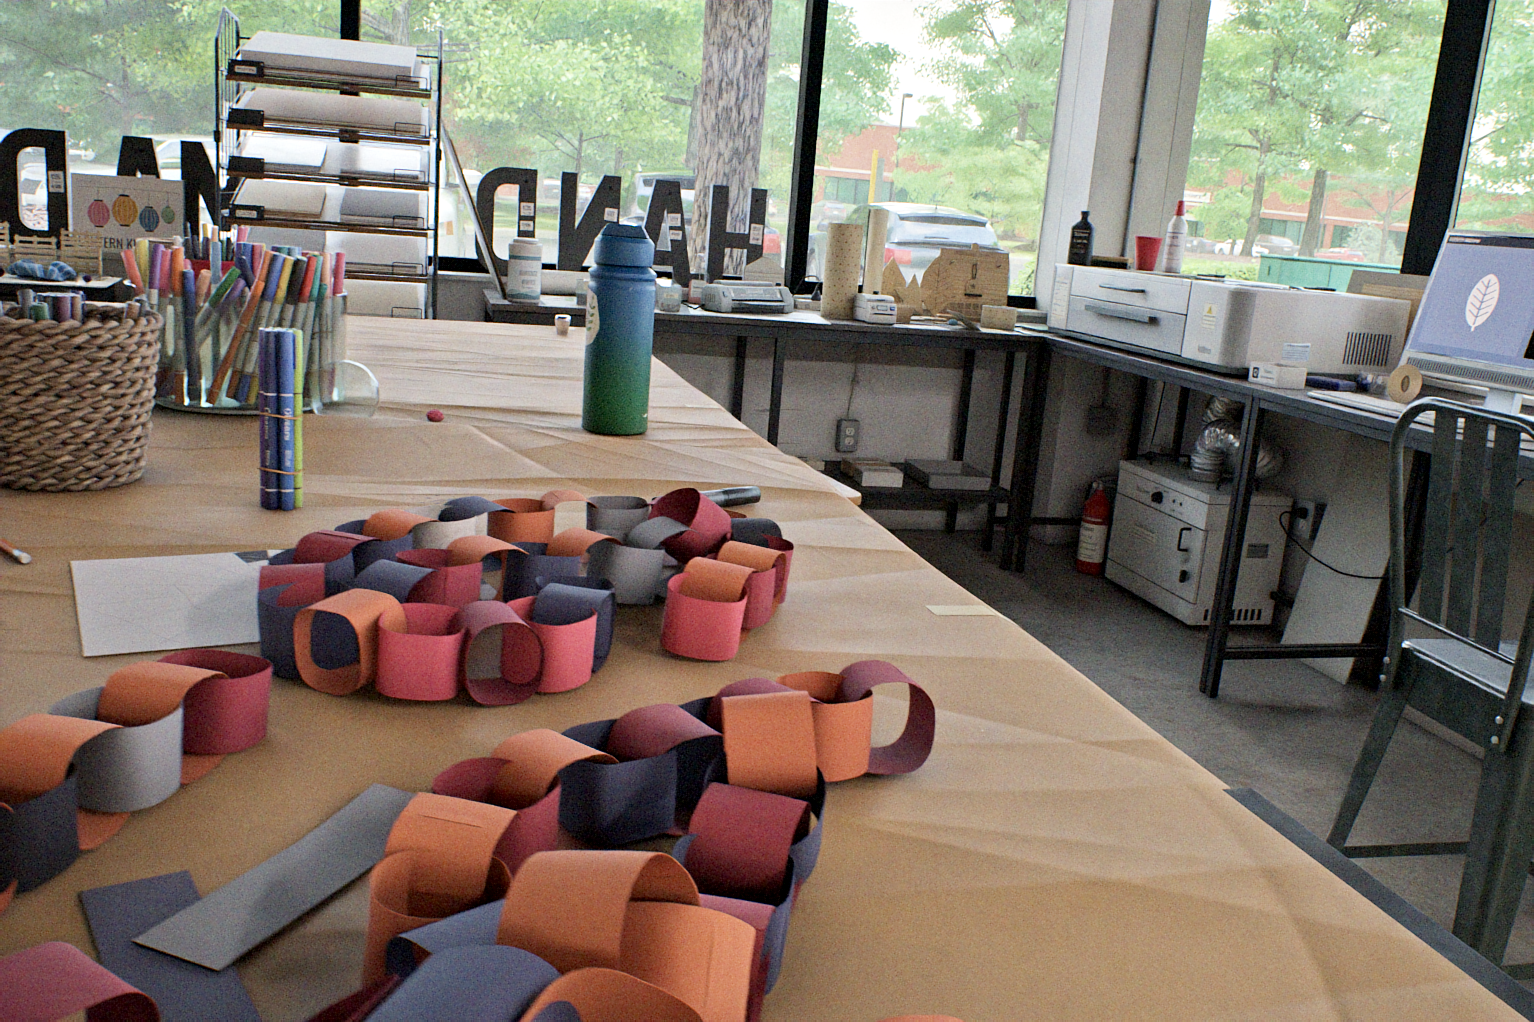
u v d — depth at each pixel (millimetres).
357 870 558
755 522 1026
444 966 344
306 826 596
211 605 881
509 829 527
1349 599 3767
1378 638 3694
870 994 503
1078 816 673
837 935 543
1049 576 4653
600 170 44828
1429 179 3673
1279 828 679
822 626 952
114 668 761
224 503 1159
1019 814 670
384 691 737
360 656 815
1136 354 4061
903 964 525
